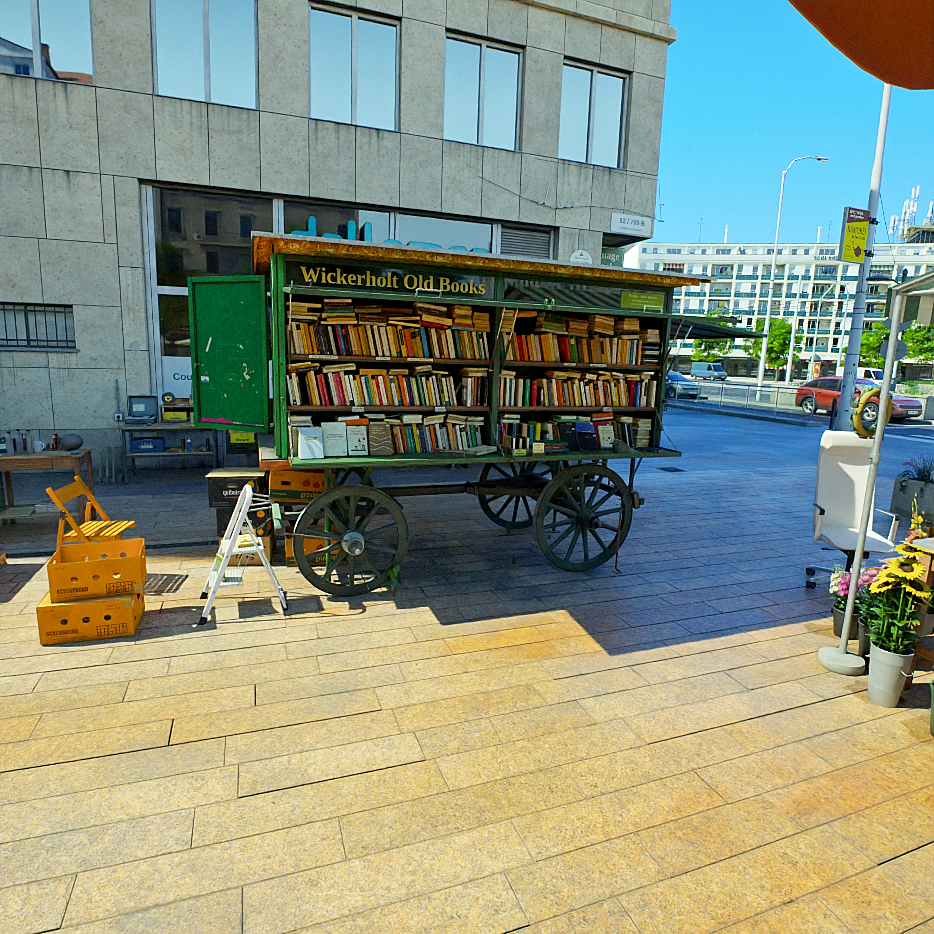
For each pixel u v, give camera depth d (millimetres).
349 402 4087
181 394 8831
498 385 4381
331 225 9205
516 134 9734
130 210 7963
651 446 5030
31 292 7744
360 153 8835
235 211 8708
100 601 3532
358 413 4397
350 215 9274
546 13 9392
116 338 8188
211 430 7951
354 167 8845
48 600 3518
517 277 4280
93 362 8145
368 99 8885
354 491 4233
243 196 8652
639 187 10537
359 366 4335
